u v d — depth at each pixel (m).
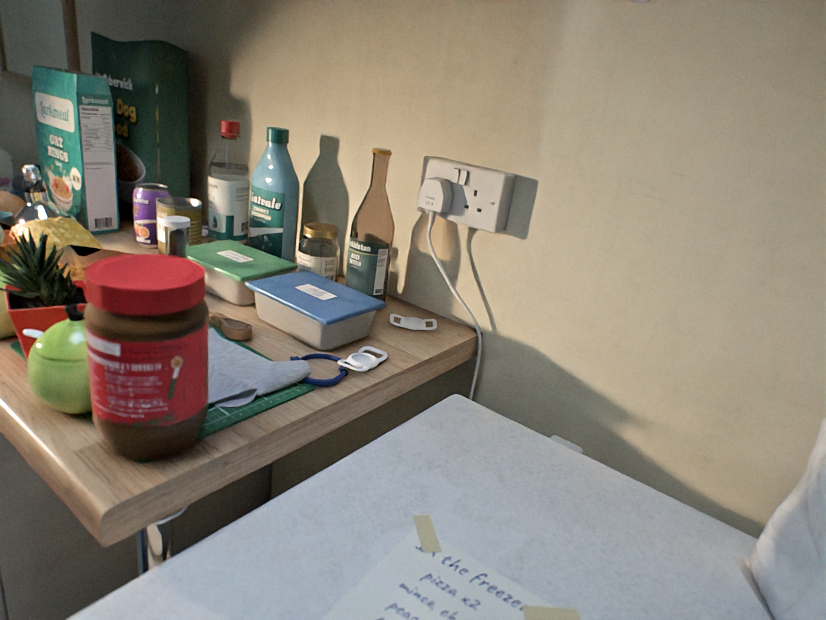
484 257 0.868
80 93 0.990
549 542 0.565
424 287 0.952
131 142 1.138
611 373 0.783
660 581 0.536
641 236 0.717
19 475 0.874
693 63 0.640
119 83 1.120
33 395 0.576
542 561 0.540
